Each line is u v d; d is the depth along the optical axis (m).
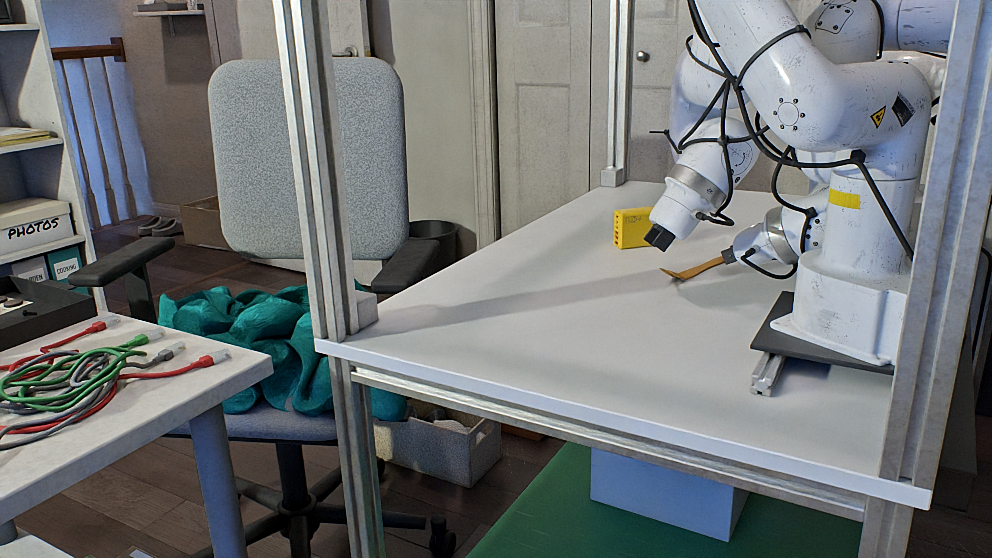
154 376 0.832
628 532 1.274
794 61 0.666
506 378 0.785
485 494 1.759
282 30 0.776
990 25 0.484
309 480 1.834
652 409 0.716
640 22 2.415
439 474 1.818
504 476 1.825
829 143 0.675
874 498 0.620
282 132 1.536
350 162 1.530
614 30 1.537
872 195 0.729
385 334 0.902
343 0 2.724
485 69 2.700
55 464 0.678
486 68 2.696
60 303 1.056
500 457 1.899
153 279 3.293
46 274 2.366
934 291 0.549
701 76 0.894
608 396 0.743
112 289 3.183
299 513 1.498
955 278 0.531
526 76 2.669
